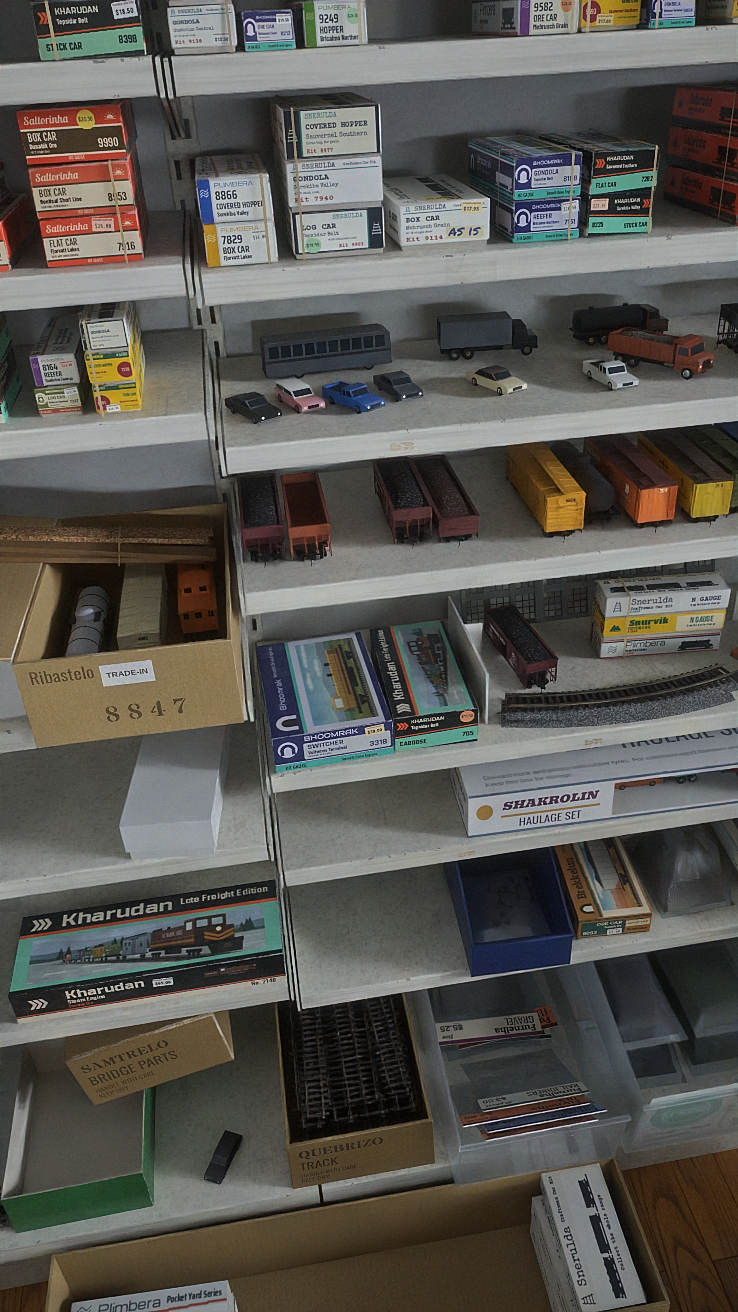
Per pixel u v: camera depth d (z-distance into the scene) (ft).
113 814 3.213
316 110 2.165
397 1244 3.787
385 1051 3.782
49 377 2.410
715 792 3.537
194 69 2.035
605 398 2.674
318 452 2.531
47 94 2.017
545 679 3.374
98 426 2.402
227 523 3.120
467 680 3.236
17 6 2.625
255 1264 3.703
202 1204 3.586
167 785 3.090
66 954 3.419
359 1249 3.763
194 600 2.926
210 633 2.960
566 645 3.643
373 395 2.677
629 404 2.625
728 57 2.187
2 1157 3.771
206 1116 3.875
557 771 3.395
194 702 2.612
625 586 3.466
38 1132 3.846
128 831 2.954
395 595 2.800
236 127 2.862
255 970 3.406
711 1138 4.004
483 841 3.401
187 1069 3.693
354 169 2.239
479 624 3.555
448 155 2.994
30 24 2.651
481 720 3.280
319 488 2.991
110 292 2.242
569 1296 3.394
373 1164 3.615
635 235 2.409
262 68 2.054
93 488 3.379
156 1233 3.593
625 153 2.314
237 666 2.669
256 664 3.632
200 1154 3.745
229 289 2.280
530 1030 4.027
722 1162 4.040
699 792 3.541
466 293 3.228
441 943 3.660
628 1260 3.392
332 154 2.217
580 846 3.889
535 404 2.659
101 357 2.365
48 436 2.396
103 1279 3.595
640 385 2.752
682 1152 4.027
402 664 3.328
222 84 2.058
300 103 2.300
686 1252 3.756
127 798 3.046
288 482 3.105
